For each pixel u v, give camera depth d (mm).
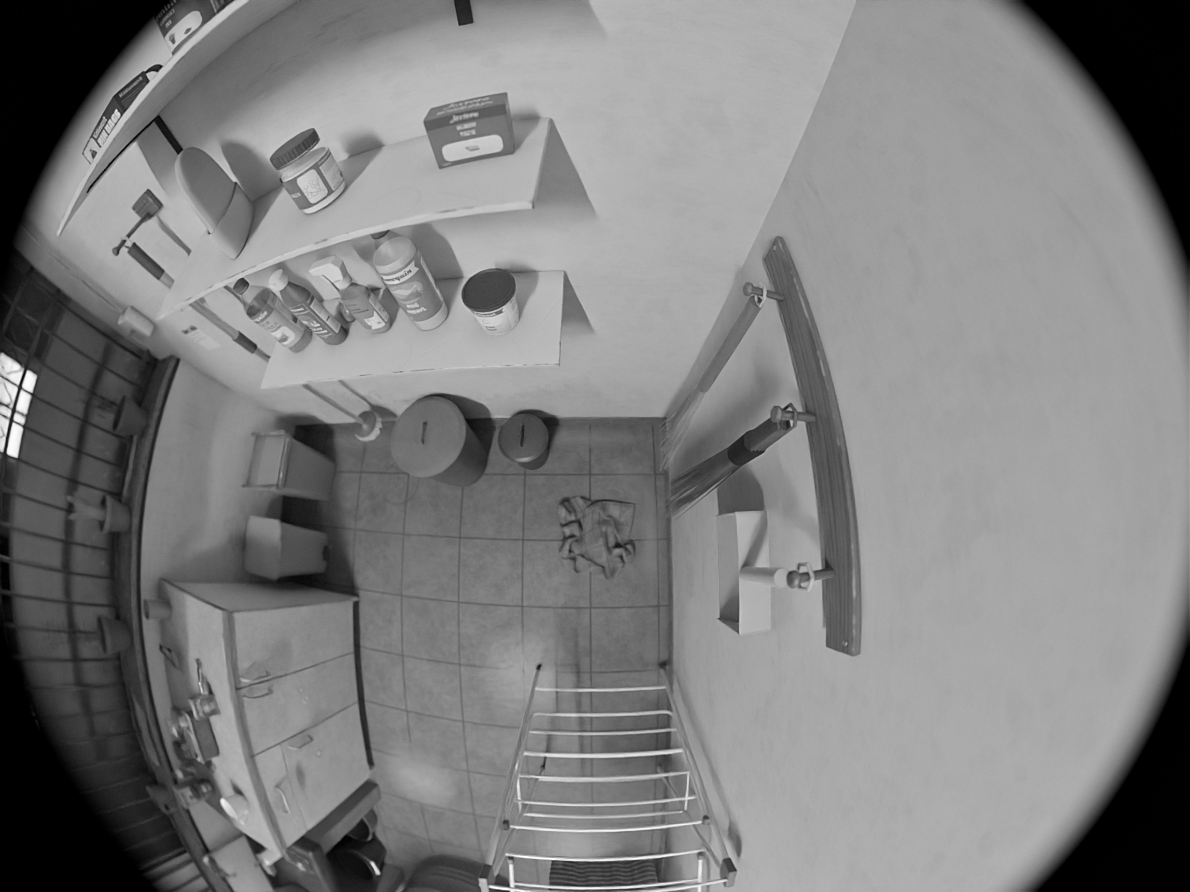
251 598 892
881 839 158
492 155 340
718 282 754
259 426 1305
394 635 1395
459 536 1537
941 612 219
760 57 256
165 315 311
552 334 679
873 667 298
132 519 546
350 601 1337
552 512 1574
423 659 1371
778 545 584
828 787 294
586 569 1499
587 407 1504
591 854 1069
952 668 185
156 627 552
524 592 1475
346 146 356
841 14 144
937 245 207
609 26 240
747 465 734
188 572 794
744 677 657
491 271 607
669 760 1180
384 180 341
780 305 525
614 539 1517
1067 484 103
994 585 164
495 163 339
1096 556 68
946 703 177
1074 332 86
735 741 635
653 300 833
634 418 1609
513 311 638
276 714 714
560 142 429
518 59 283
